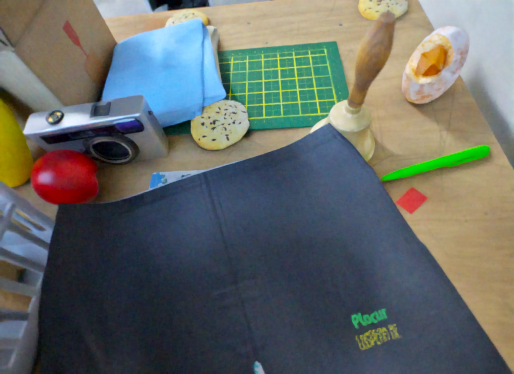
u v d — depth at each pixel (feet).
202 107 1.251
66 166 0.946
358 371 0.733
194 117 1.208
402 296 0.814
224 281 0.884
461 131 1.092
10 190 0.730
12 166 1.076
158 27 1.695
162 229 1.002
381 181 1.020
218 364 0.771
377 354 0.749
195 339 0.811
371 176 0.978
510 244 0.863
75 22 1.265
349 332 0.781
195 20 1.430
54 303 0.856
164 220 1.020
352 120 0.930
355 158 0.984
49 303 0.849
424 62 1.028
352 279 0.851
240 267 0.903
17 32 0.946
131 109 0.972
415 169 0.993
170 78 1.320
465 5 1.890
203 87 1.287
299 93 1.274
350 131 0.938
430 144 1.077
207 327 0.823
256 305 0.840
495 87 1.664
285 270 0.883
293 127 1.182
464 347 0.736
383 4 1.504
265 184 1.050
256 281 0.875
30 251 1.011
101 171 1.181
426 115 1.150
